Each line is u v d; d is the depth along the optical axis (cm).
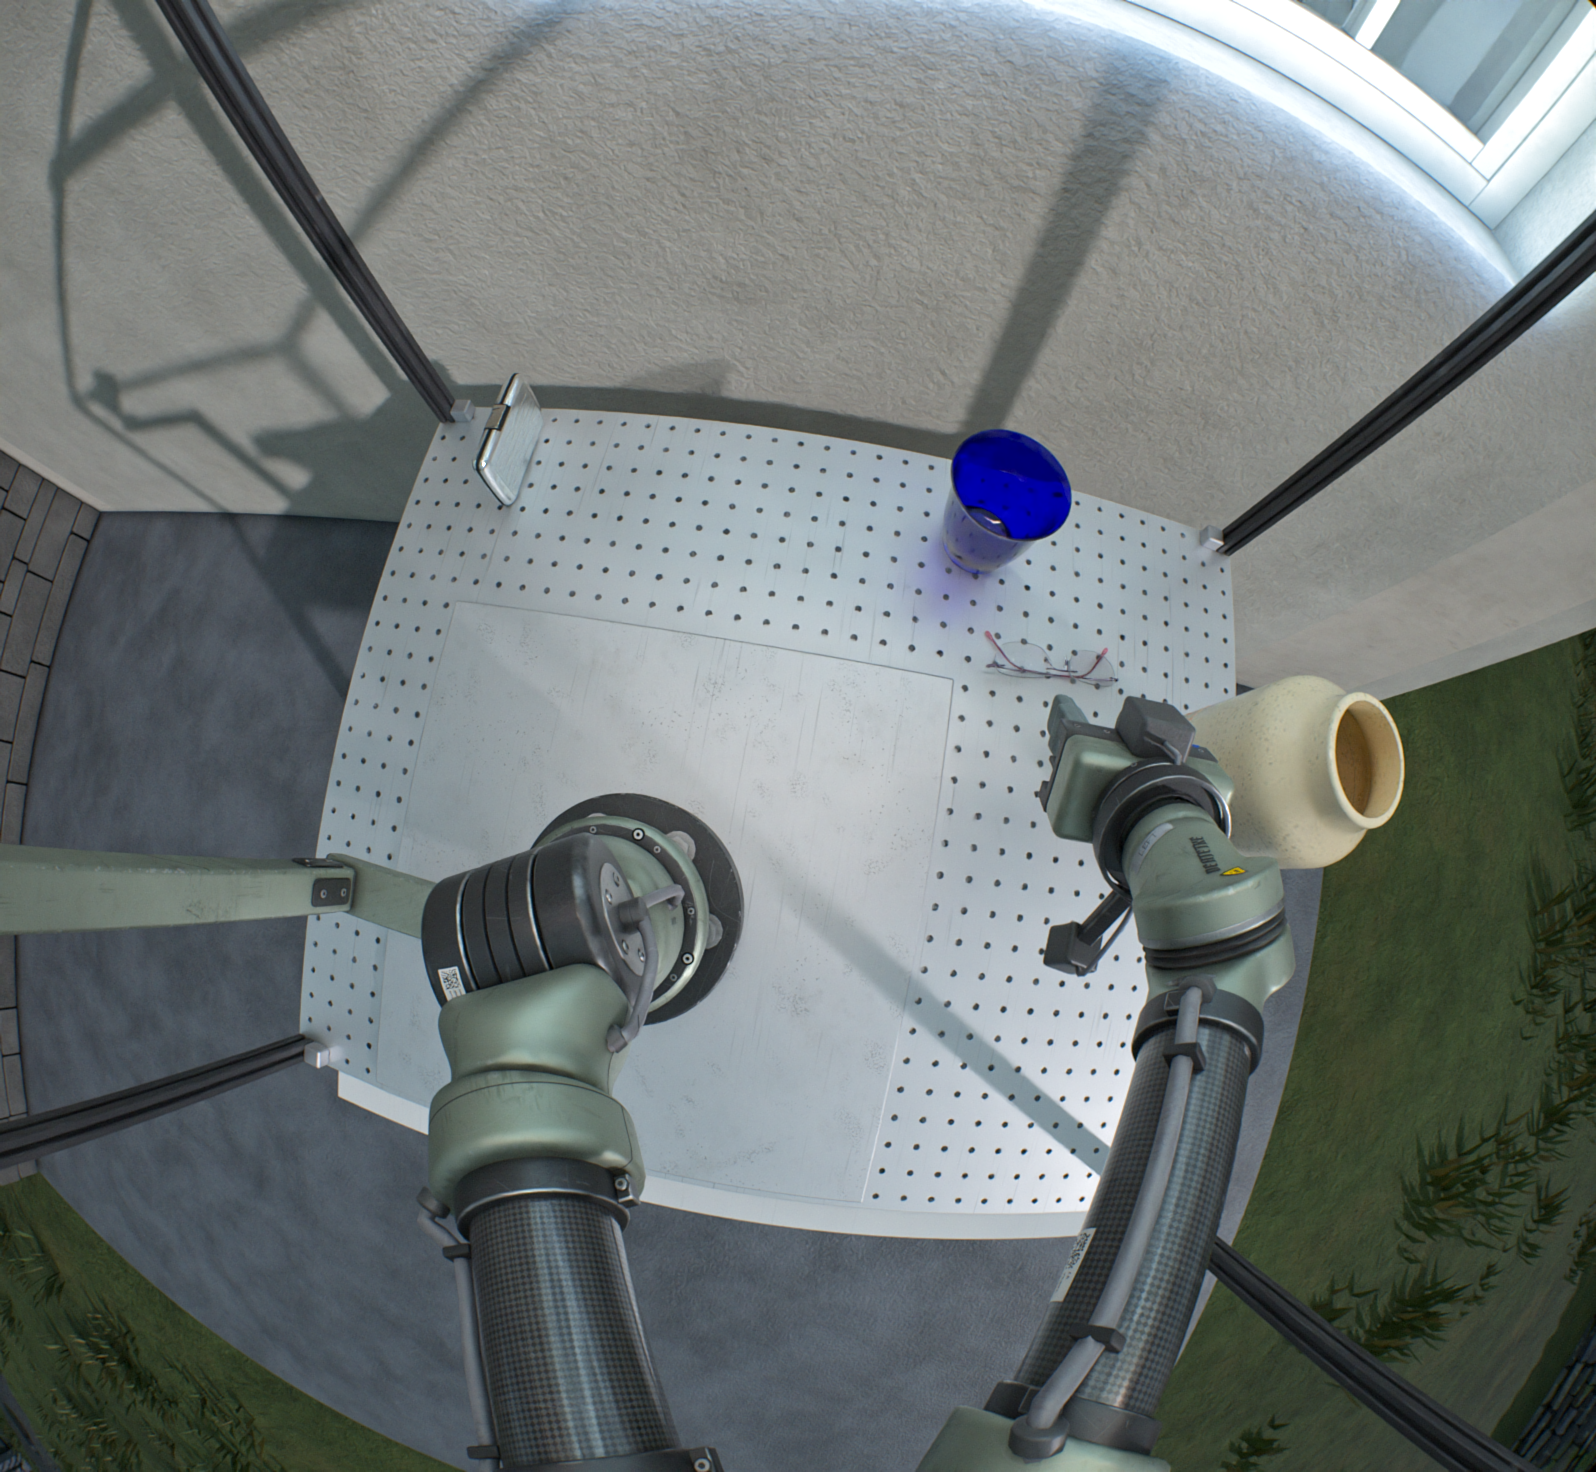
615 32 29.0
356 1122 111.6
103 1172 100.7
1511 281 21.4
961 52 28.1
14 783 115.2
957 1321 105.5
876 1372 102.9
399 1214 107.9
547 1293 12.8
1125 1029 49.2
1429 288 28.2
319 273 54.2
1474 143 16.6
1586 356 20.1
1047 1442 7.2
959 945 50.7
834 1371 103.0
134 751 124.7
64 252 34.5
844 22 27.3
